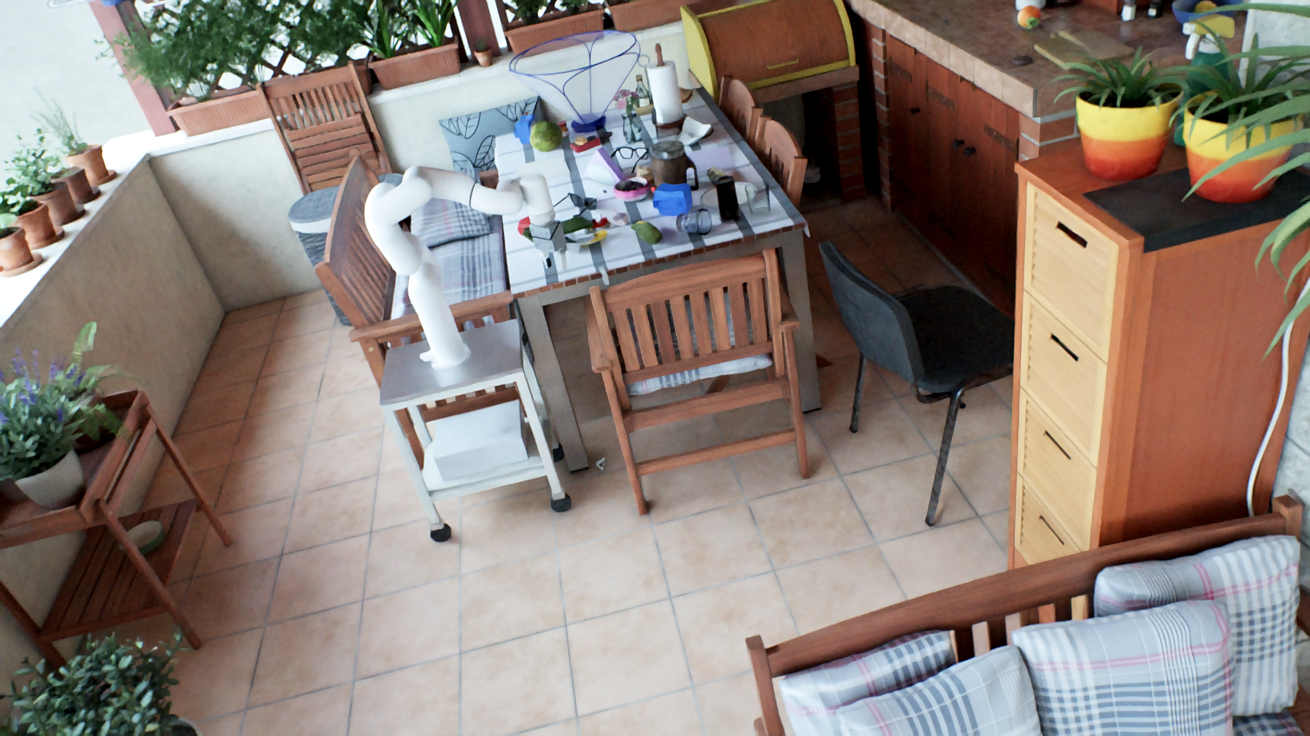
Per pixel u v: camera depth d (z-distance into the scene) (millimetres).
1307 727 1956
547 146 3843
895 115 4198
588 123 3981
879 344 2623
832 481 3067
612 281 2973
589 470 3344
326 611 3004
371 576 3100
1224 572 1847
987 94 3280
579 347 4044
